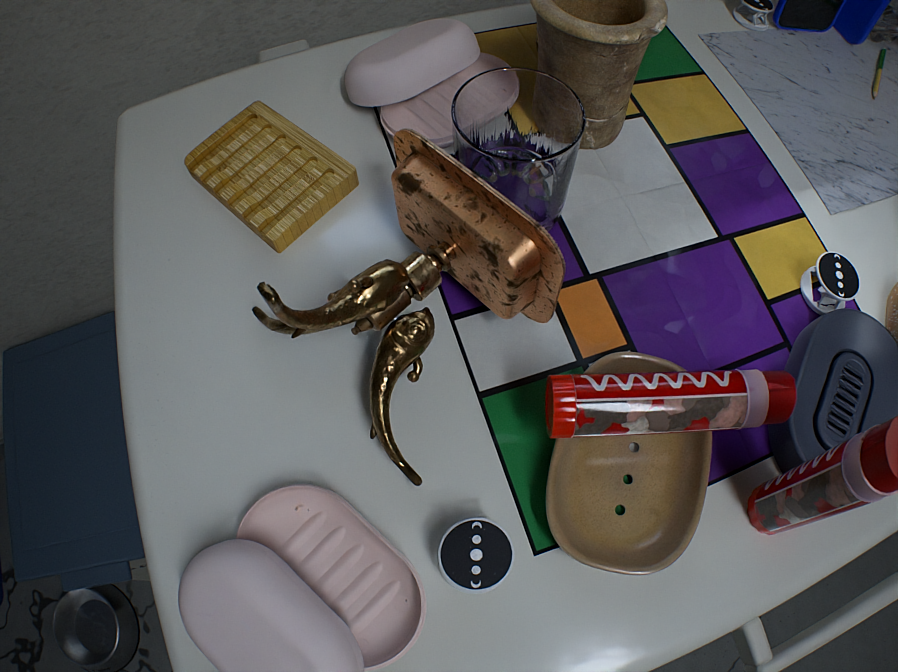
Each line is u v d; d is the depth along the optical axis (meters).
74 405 0.776
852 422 0.335
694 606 0.310
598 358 0.377
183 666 0.298
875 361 0.351
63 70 0.506
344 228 0.422
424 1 0.600
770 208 0.426
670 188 0.433
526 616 0.312
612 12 0.388
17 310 0.798
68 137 0.582
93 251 0.762
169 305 0.399
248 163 0.434
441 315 0.392
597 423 0.308
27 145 0.563
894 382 0.339
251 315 0.394
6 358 0.816
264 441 0.358
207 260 0.414
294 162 0.430
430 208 0.332
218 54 0.574
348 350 0.383
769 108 0.472
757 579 0.313
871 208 0.429
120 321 0.397
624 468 0.341
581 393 0.309
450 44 0.439
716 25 0.526
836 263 0.374
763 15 0.515
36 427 0.761
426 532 0.334
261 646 0.268
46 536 0.692
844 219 0.423
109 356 0.809
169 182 0.446
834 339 0.358
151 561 0.327
